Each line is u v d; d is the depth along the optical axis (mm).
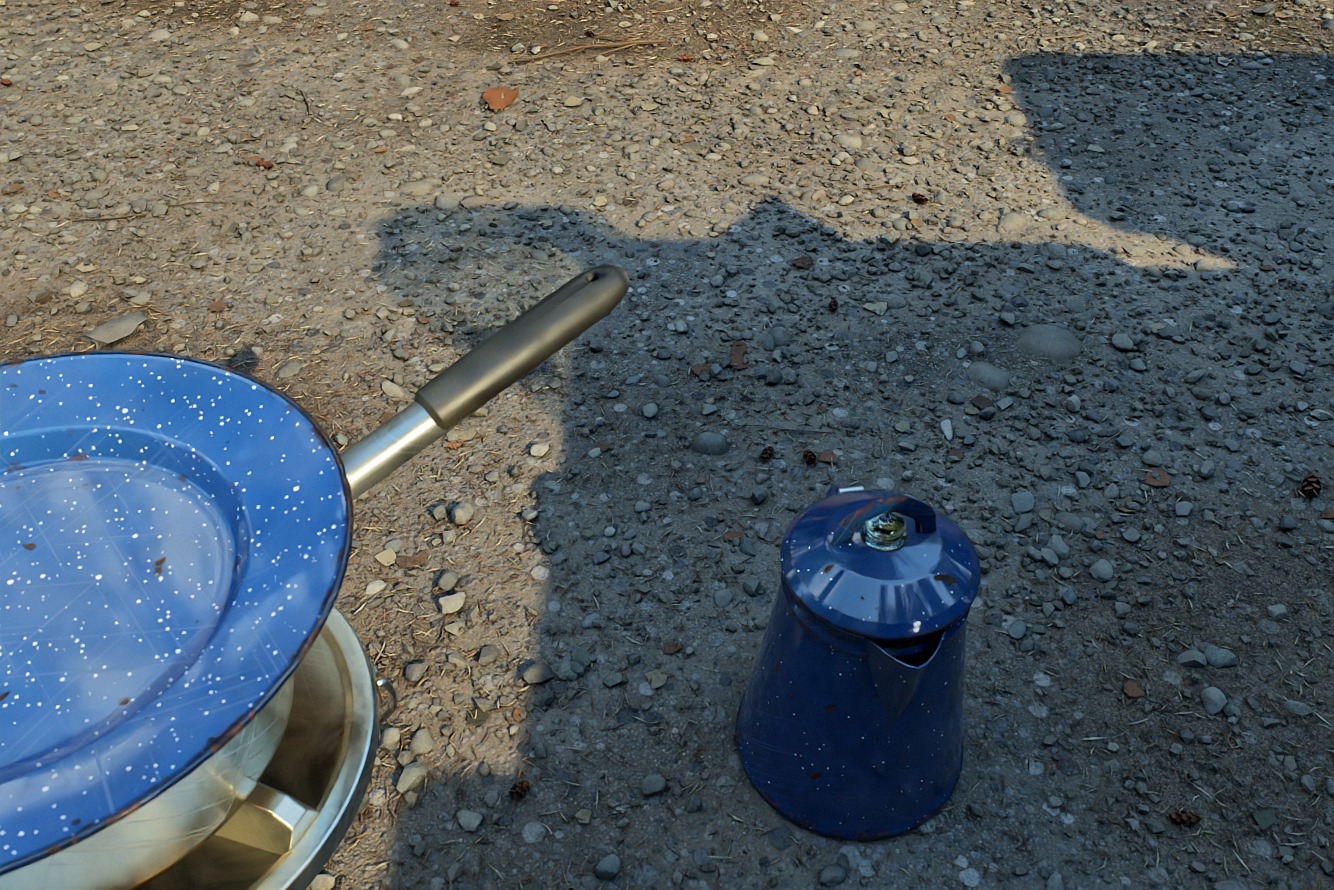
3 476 510
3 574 468
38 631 446
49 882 422
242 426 510
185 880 491
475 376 533
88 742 409
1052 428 1116
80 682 429
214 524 488
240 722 388
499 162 1500
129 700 423
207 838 465
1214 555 993
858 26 1824
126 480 508
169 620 450
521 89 1658
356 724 535
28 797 377
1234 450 1092
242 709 395
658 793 824
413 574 972
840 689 719
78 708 420
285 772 528
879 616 680
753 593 957
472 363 536
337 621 580
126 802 368
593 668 904
